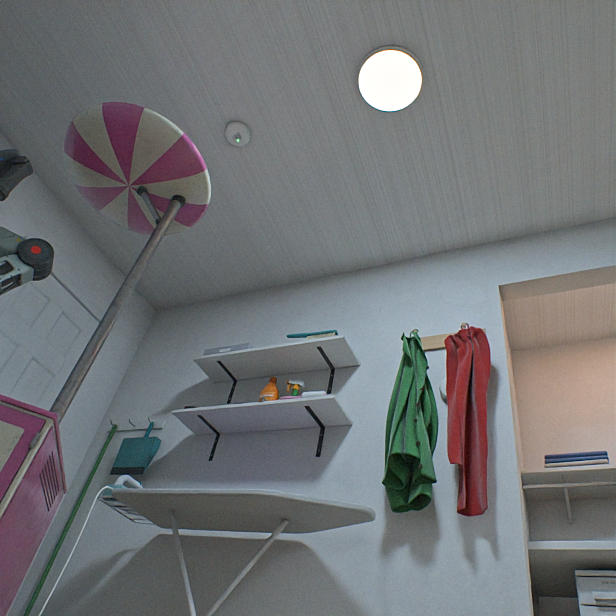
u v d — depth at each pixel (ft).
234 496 6.027
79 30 7.498
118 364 10.912
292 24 6.941
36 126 8.930
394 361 8.121
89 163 6.115
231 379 9.371
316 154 8.397
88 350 4.645
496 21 6.443
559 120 7.231
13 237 5.311
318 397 7.275
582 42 6.421
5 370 8.542
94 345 4.698
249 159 8.695
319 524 6.221
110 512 8.408
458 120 7.528
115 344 10.934
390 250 9.615
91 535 8.226
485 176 8.124
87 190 6.484
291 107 7.862
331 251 9.898
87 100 8.372
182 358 10.533
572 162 7.662
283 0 6.728
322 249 9.901
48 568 7.941
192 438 8.818
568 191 8.032
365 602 5.781
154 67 7.750
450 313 8.314
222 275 10.943
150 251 5.620
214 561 6.971
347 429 7.598
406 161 8.193
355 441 7.392
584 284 7.945
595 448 8.868
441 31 6.662
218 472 8.053
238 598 6.450
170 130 5.742
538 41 6.519
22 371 8.832
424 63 7.012
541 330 10.439
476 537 5.769
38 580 8.016
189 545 7.322
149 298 11.972
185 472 8.341
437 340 7.978
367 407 7.723
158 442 8.891
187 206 6.409
